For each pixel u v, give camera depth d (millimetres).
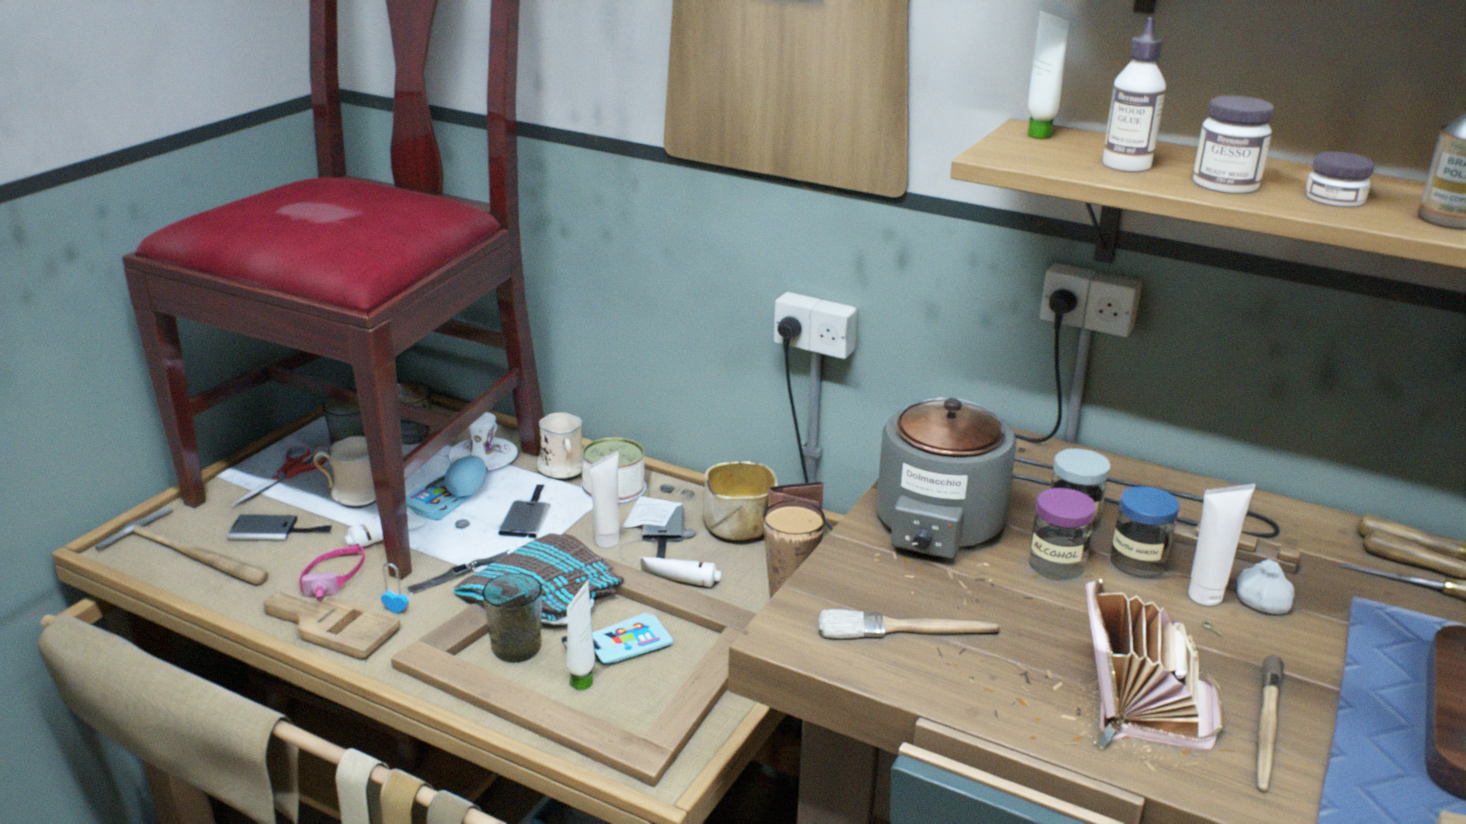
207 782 1852
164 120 1981
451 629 1799
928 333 1901
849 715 1384
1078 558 1531
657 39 1917
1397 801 1233
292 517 2054
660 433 2233
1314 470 1709
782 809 2383
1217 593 1501
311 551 1993
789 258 1963
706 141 1937
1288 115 1547
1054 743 1302
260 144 2154
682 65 1903
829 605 1497
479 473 2100
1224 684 1387
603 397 2262
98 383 1990
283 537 2010
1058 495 1544
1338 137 1531
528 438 2243
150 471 2118
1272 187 1470
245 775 1794
